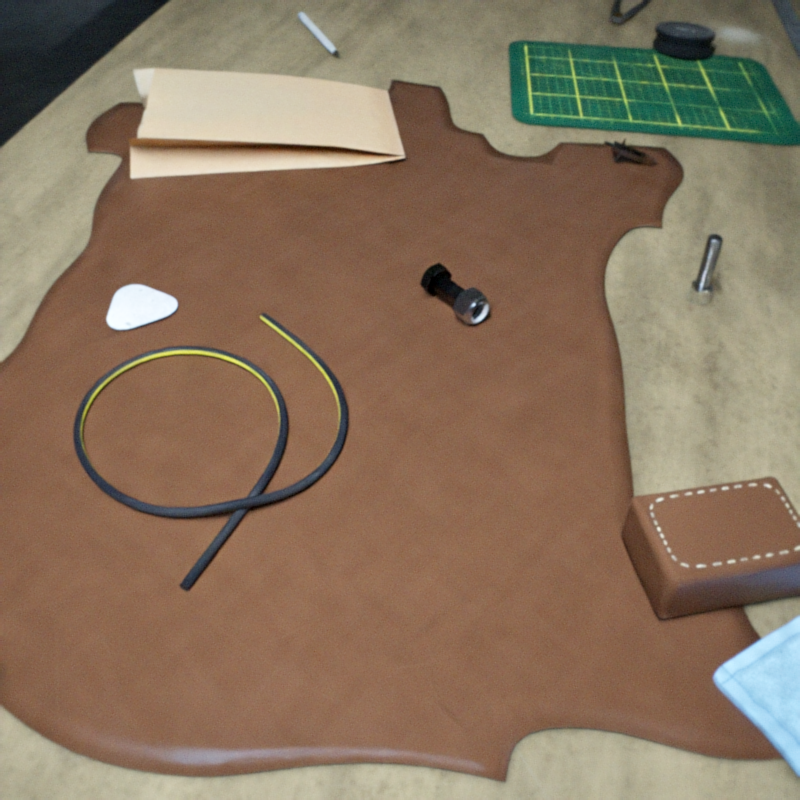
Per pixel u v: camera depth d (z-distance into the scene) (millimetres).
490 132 893
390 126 872
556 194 803
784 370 637
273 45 1051
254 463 563
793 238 765
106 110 925
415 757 425
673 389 621
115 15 3471
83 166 838
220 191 800
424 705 446
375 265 719
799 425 597
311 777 420
